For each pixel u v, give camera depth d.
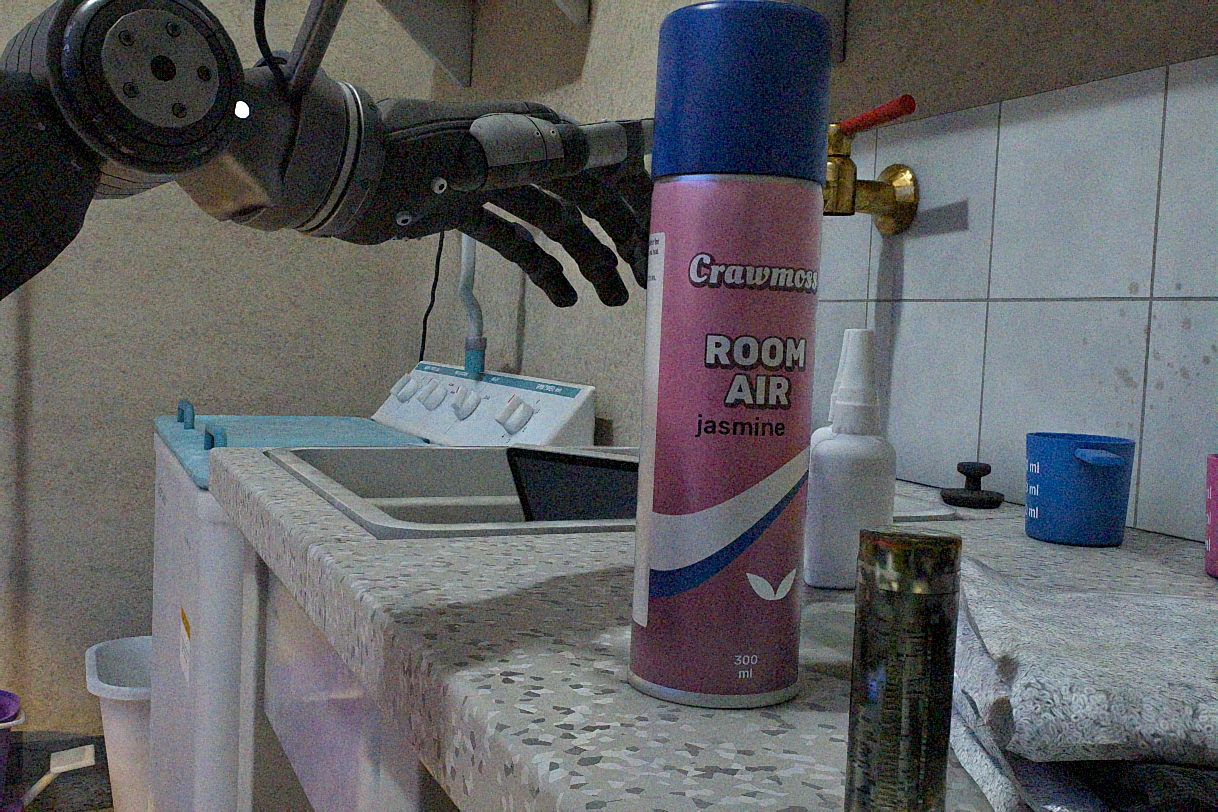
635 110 1.489
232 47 0.404
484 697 0.366
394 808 0.558
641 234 0.560
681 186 0.364
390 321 2.587
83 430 2.445
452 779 0.378
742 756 0.325
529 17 1.836
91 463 2.456
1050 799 0.259
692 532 0.365
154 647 1.958
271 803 0.986
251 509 0.784
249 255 2.557
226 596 1.332
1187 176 0.745
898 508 0.851
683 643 0.367
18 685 2.429
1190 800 0.235
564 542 0.637
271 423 1.973
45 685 2.450
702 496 0.363
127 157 0.379
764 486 0.364
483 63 2.035
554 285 0.562
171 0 0.384
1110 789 0.257
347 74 2.616
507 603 0.491
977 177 0.917
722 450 0.361
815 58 0.362
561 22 1.716
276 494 0.762
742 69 0.354
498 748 0.339
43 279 2.393
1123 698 0.252
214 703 1.340
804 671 0.411
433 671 0.401
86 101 0.366
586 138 0.496
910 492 0.919
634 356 1.480
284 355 2.603
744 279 0.358
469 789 0.362
